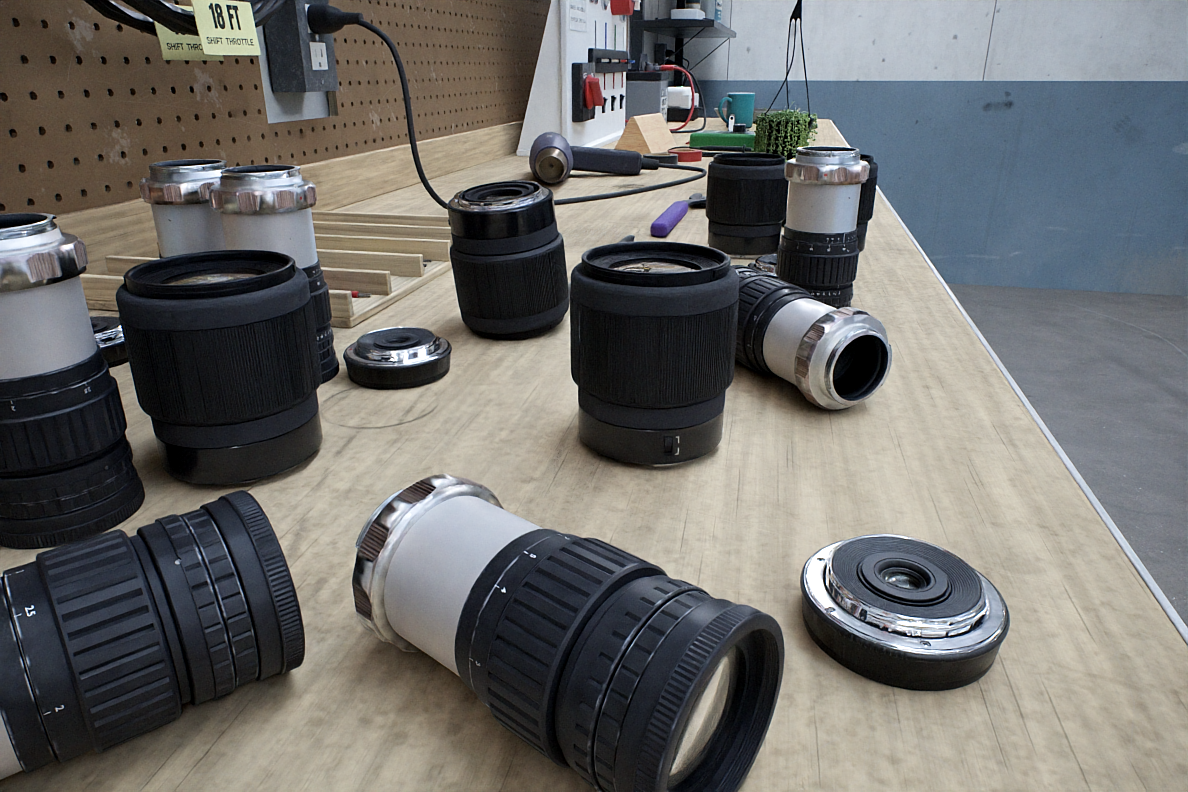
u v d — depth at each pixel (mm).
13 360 281
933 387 453
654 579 196
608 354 340
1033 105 3852
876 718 224
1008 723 222
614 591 194
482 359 498
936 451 378
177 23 625
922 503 333
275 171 446
